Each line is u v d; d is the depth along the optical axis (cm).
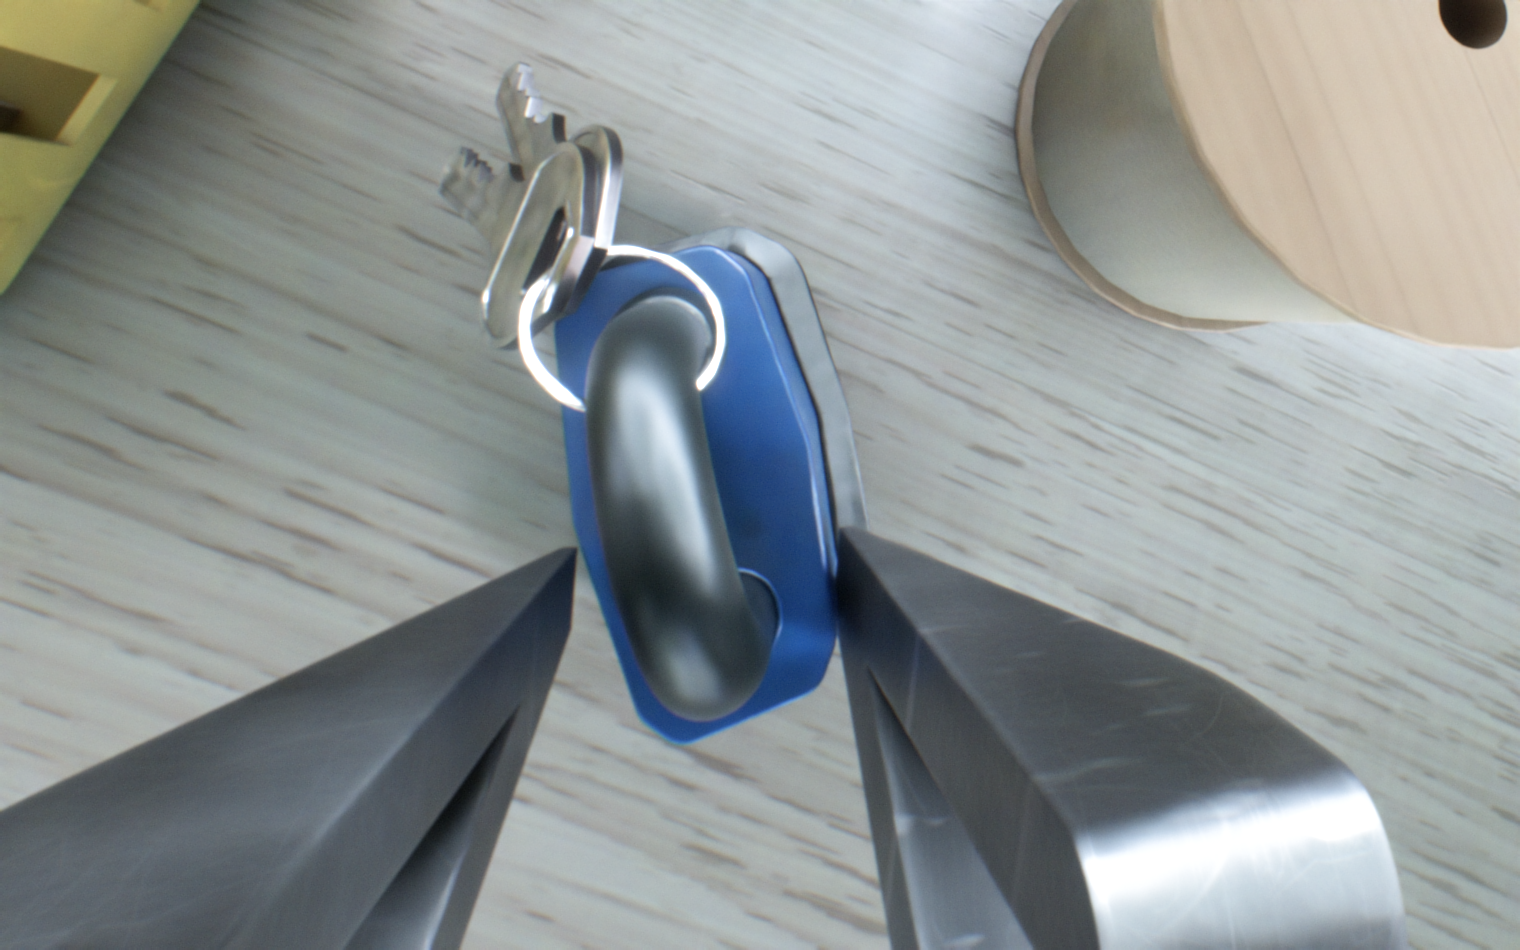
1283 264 10.4
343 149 15.7
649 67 17.1
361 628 14.5
